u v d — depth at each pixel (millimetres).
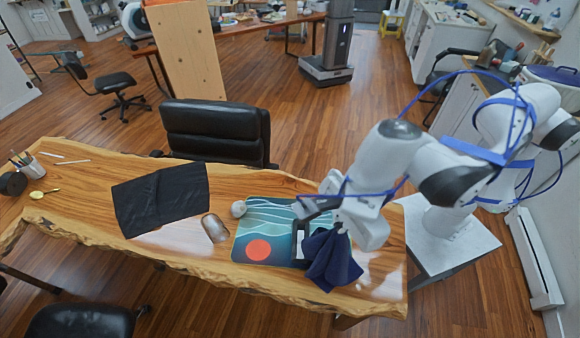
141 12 2107
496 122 468
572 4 1360
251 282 744
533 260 1368
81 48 4534
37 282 1209
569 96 1101
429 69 2888
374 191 448
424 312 1308
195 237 852
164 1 1761
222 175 1064
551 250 1336
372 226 478
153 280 1434
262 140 1208
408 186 1973
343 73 3067
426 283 1239
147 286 1407
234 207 882
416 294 1380
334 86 3181
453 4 3152
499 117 465
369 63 3740
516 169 706
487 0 2547
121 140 2398
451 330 1234
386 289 726
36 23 4841
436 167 410
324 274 711
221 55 3981
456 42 2587
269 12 3132
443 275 1267
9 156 2237
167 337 1216
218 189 1008
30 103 3001
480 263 1502
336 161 2180
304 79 3323
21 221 890
